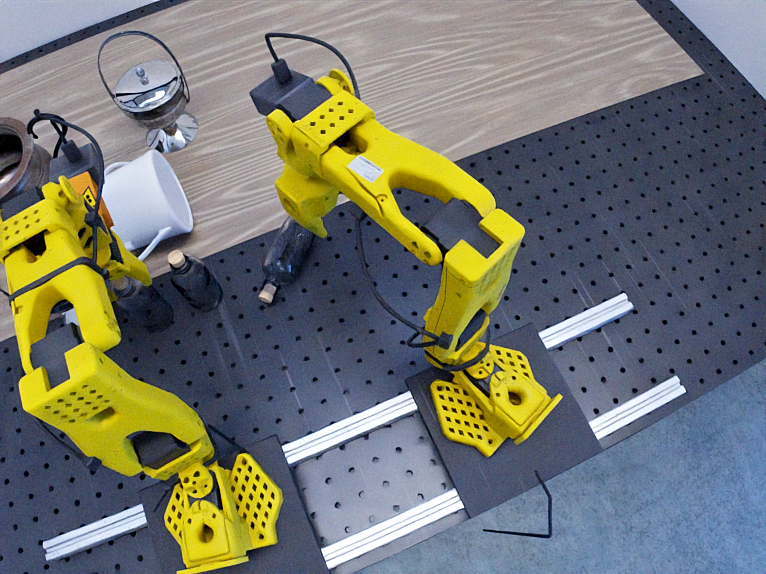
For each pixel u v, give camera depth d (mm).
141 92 601
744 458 1205
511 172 659
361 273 609
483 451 488
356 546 478
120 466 366
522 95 709
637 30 762
